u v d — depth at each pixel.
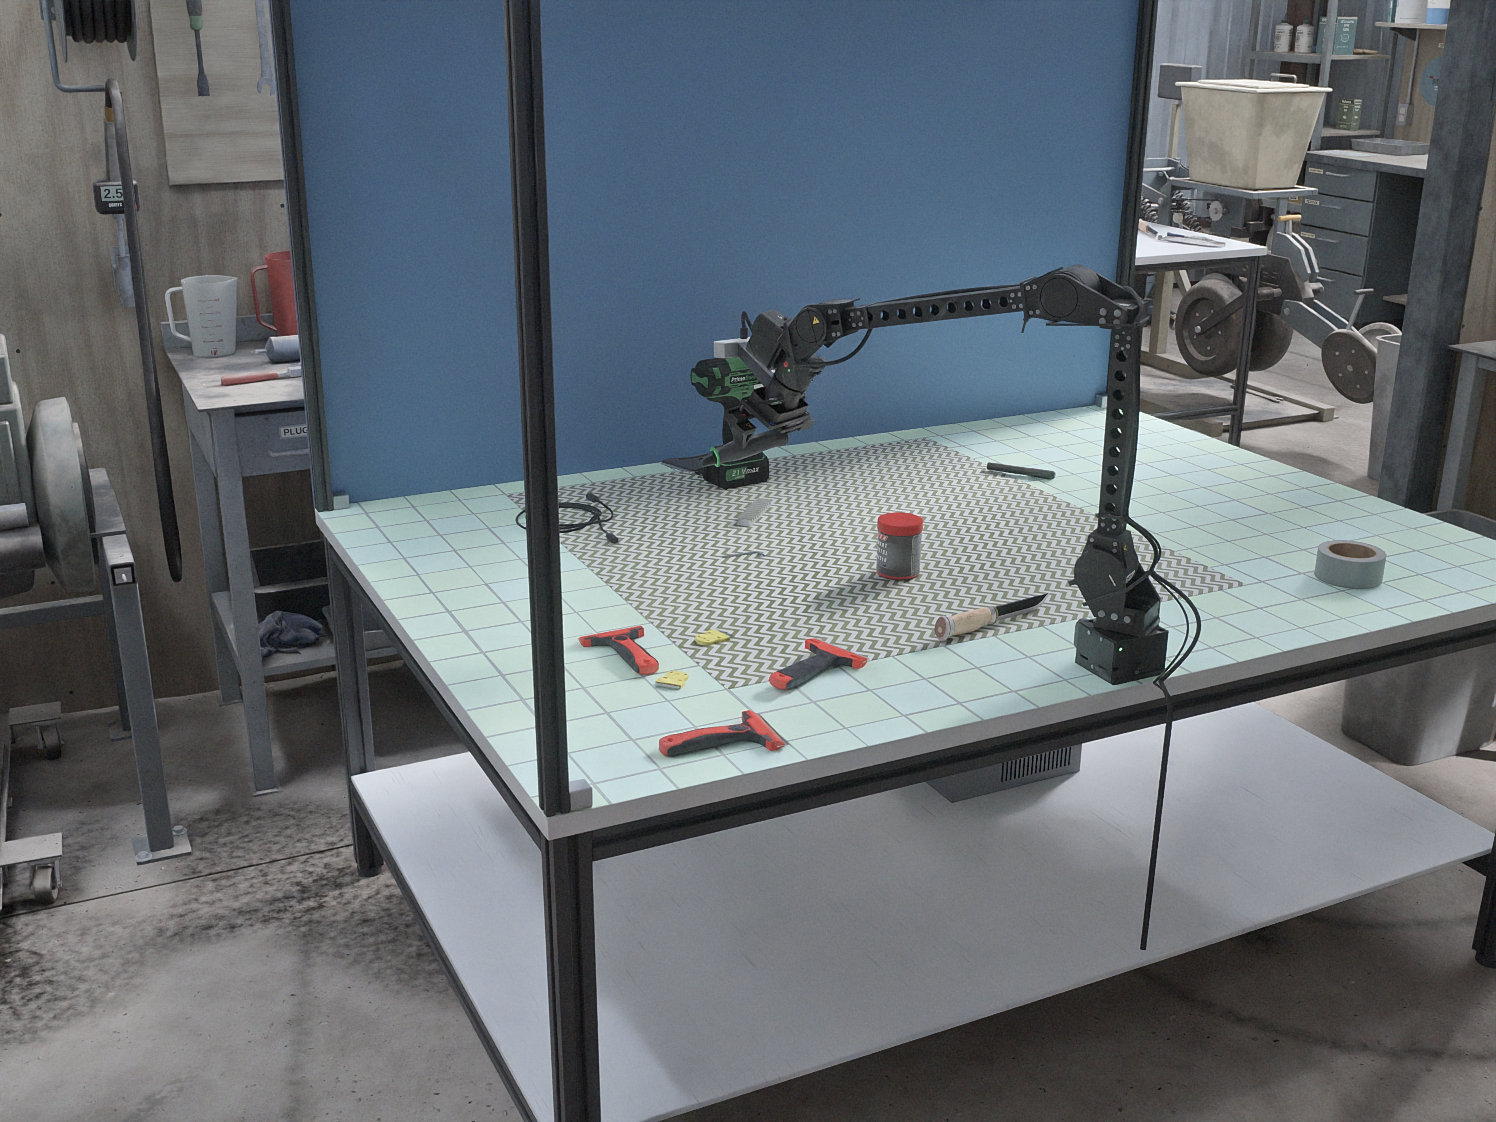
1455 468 3.866
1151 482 3.156
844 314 2.353
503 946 2.571
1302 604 2.542
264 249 3.719
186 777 3.603
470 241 2.940
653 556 2.732
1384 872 2.797
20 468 3.113
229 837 3.354
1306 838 2.908
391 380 2.959
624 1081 2.257
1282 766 3.175
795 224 3.226
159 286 3.646
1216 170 6.343
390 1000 2.823
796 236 3.236
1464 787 3.591
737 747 2.059
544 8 2.861
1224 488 3.122
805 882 2.760
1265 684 2.401
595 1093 2.064
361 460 2.983
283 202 3.703
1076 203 3.517
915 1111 2.554
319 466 2.921
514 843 2.878
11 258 3.493
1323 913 3.102
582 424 3.160
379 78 2.773
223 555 3.844
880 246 3.331
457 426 3.045
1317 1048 2.707
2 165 3.425
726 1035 2.358
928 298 2.288
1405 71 8.282
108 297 3.606
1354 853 2.858
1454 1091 2.600
